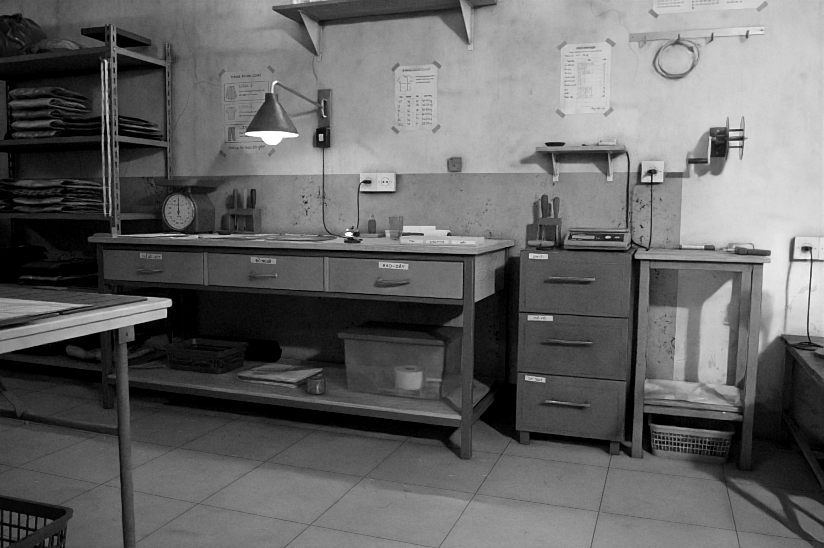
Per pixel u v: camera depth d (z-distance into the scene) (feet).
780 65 8.868
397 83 10.666
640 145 9.551
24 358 11.919
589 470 8.223
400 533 6.593
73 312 4.232
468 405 8.498
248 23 11.453
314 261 9.030
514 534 6.587
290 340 11.725
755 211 9.132
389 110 10.752
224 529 6.623
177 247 9.765
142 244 9.972
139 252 9.987
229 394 9.695
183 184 11.066
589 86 9.708
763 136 9.016
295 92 10.172
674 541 6.439
